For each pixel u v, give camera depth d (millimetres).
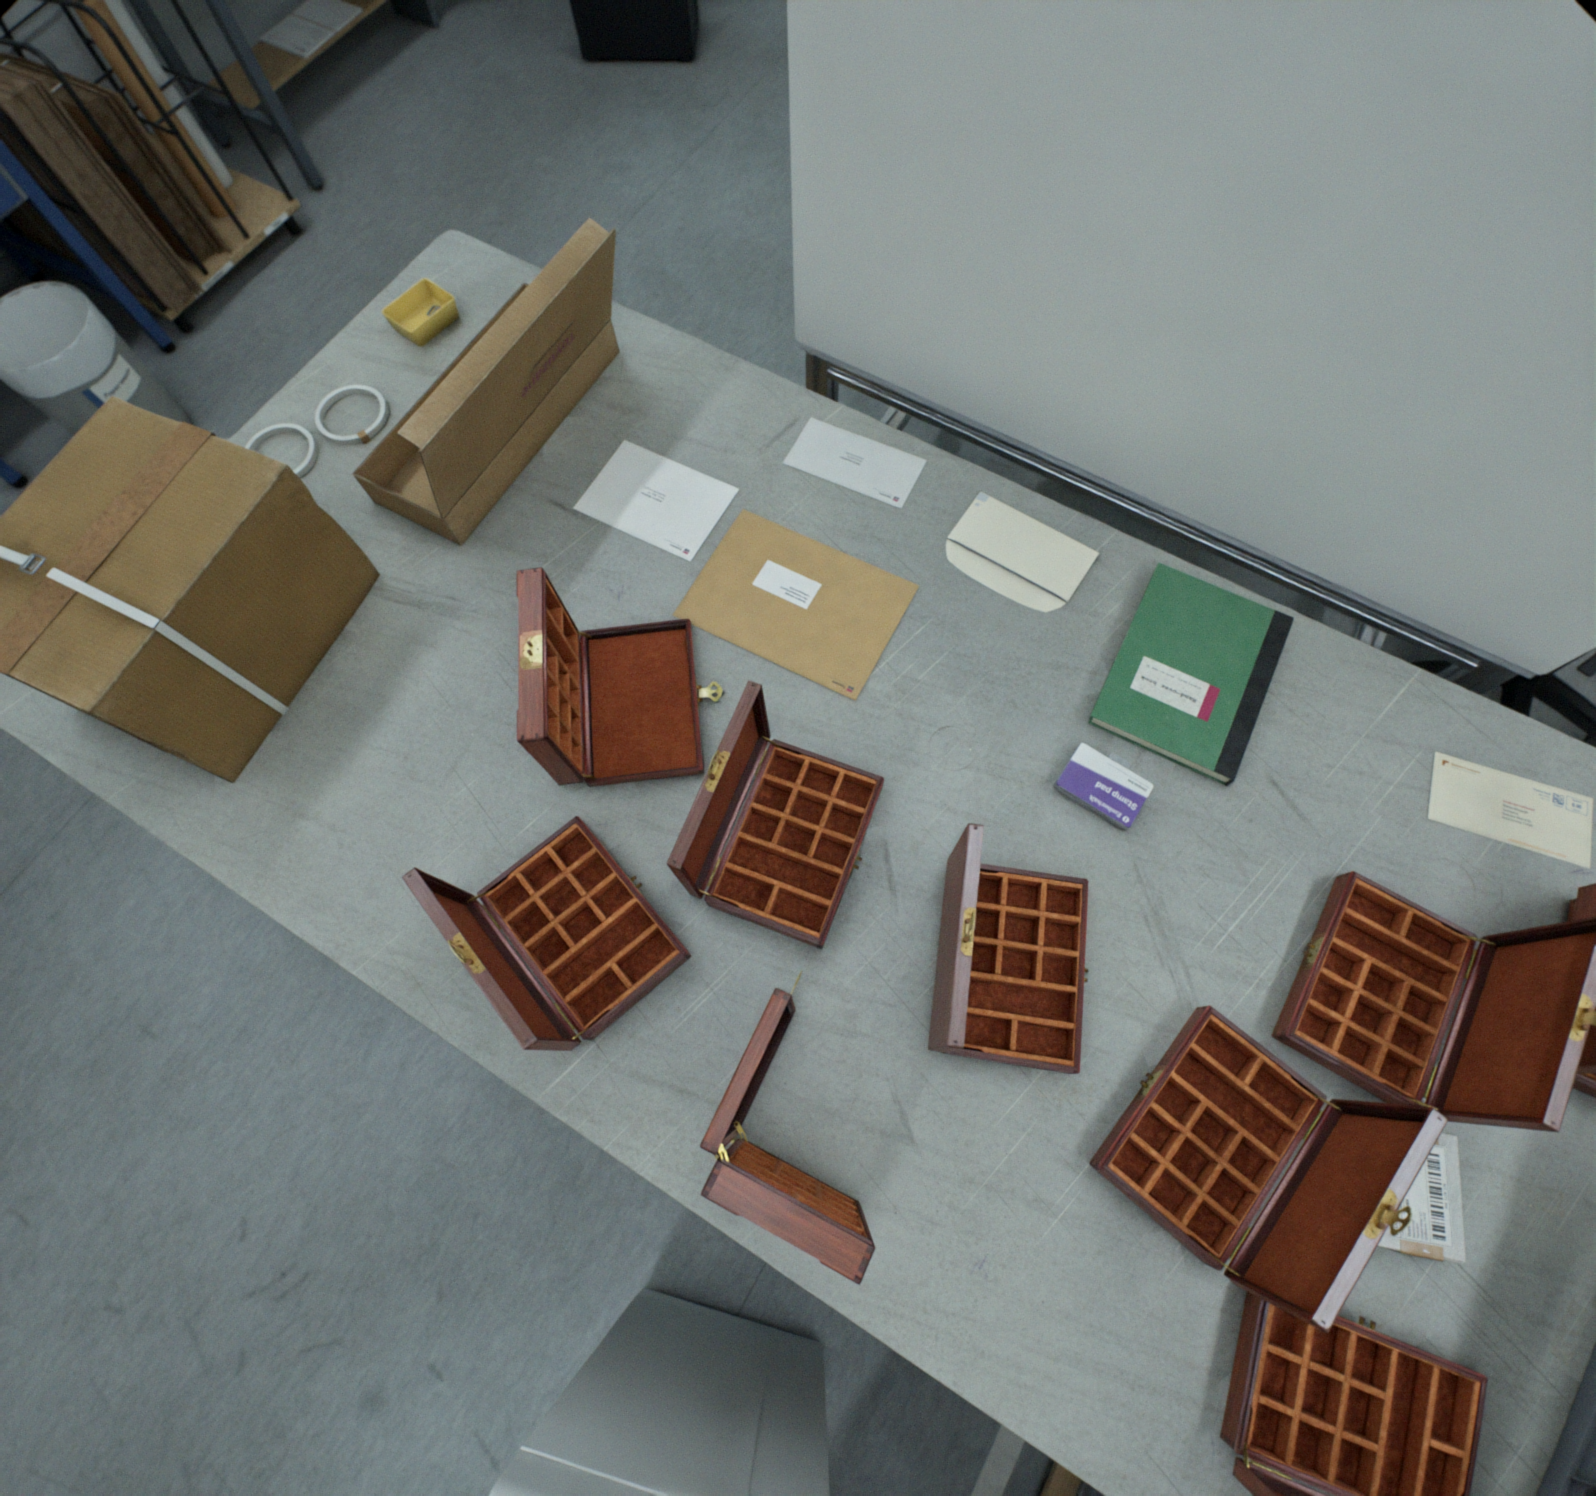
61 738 1230
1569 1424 897
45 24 2375
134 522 1047
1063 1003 1067
